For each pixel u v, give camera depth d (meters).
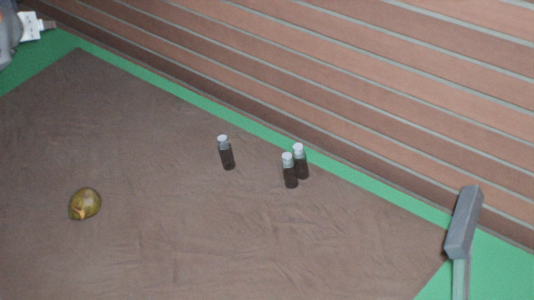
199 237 1.703
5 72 2.367
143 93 2.159
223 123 1.997
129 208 1.811
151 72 2.235
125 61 2.303
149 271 1.651
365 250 1.598
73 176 1.933
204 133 1.979
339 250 1.609
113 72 2.266
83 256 1.716
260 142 1.915
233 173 1.845
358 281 1.540
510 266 1.510
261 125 1.967
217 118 2.017
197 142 1.956
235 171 1.849
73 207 1.761
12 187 1.939
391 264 1.559
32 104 2.207
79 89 2.227
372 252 1.591
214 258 1.649
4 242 1.792
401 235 1.613
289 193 1.762
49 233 1.790
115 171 1.921
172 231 1.730
